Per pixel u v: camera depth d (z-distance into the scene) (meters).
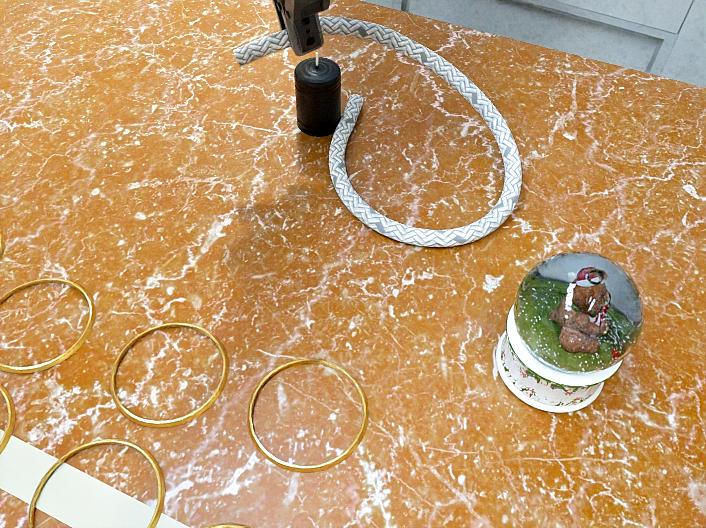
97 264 0.429
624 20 0.624
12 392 0.372
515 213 0.460
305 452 0.352
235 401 0.370
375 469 0.347
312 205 0.462
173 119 0.517
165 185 0.473
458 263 0.432
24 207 0.459
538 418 0.366
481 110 0.475
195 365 0.384
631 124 0.519
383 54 0.572
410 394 0.374
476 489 0.341
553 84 0.549
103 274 0.424
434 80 0.551
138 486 0.340
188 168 0.484
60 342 0.393
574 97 0.539
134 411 0.366
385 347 0.392
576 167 0.488
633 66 0.662
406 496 0.339
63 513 0.331
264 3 0.620
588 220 0.456
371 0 0.743
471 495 0.339
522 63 0.566
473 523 0.331
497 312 0.409
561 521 0.332
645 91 0.544
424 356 0.389
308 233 0.447
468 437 0.358
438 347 0.393
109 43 0.578
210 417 0.364
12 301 0.410
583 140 0.507
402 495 0.339
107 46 0.576
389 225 0.436
